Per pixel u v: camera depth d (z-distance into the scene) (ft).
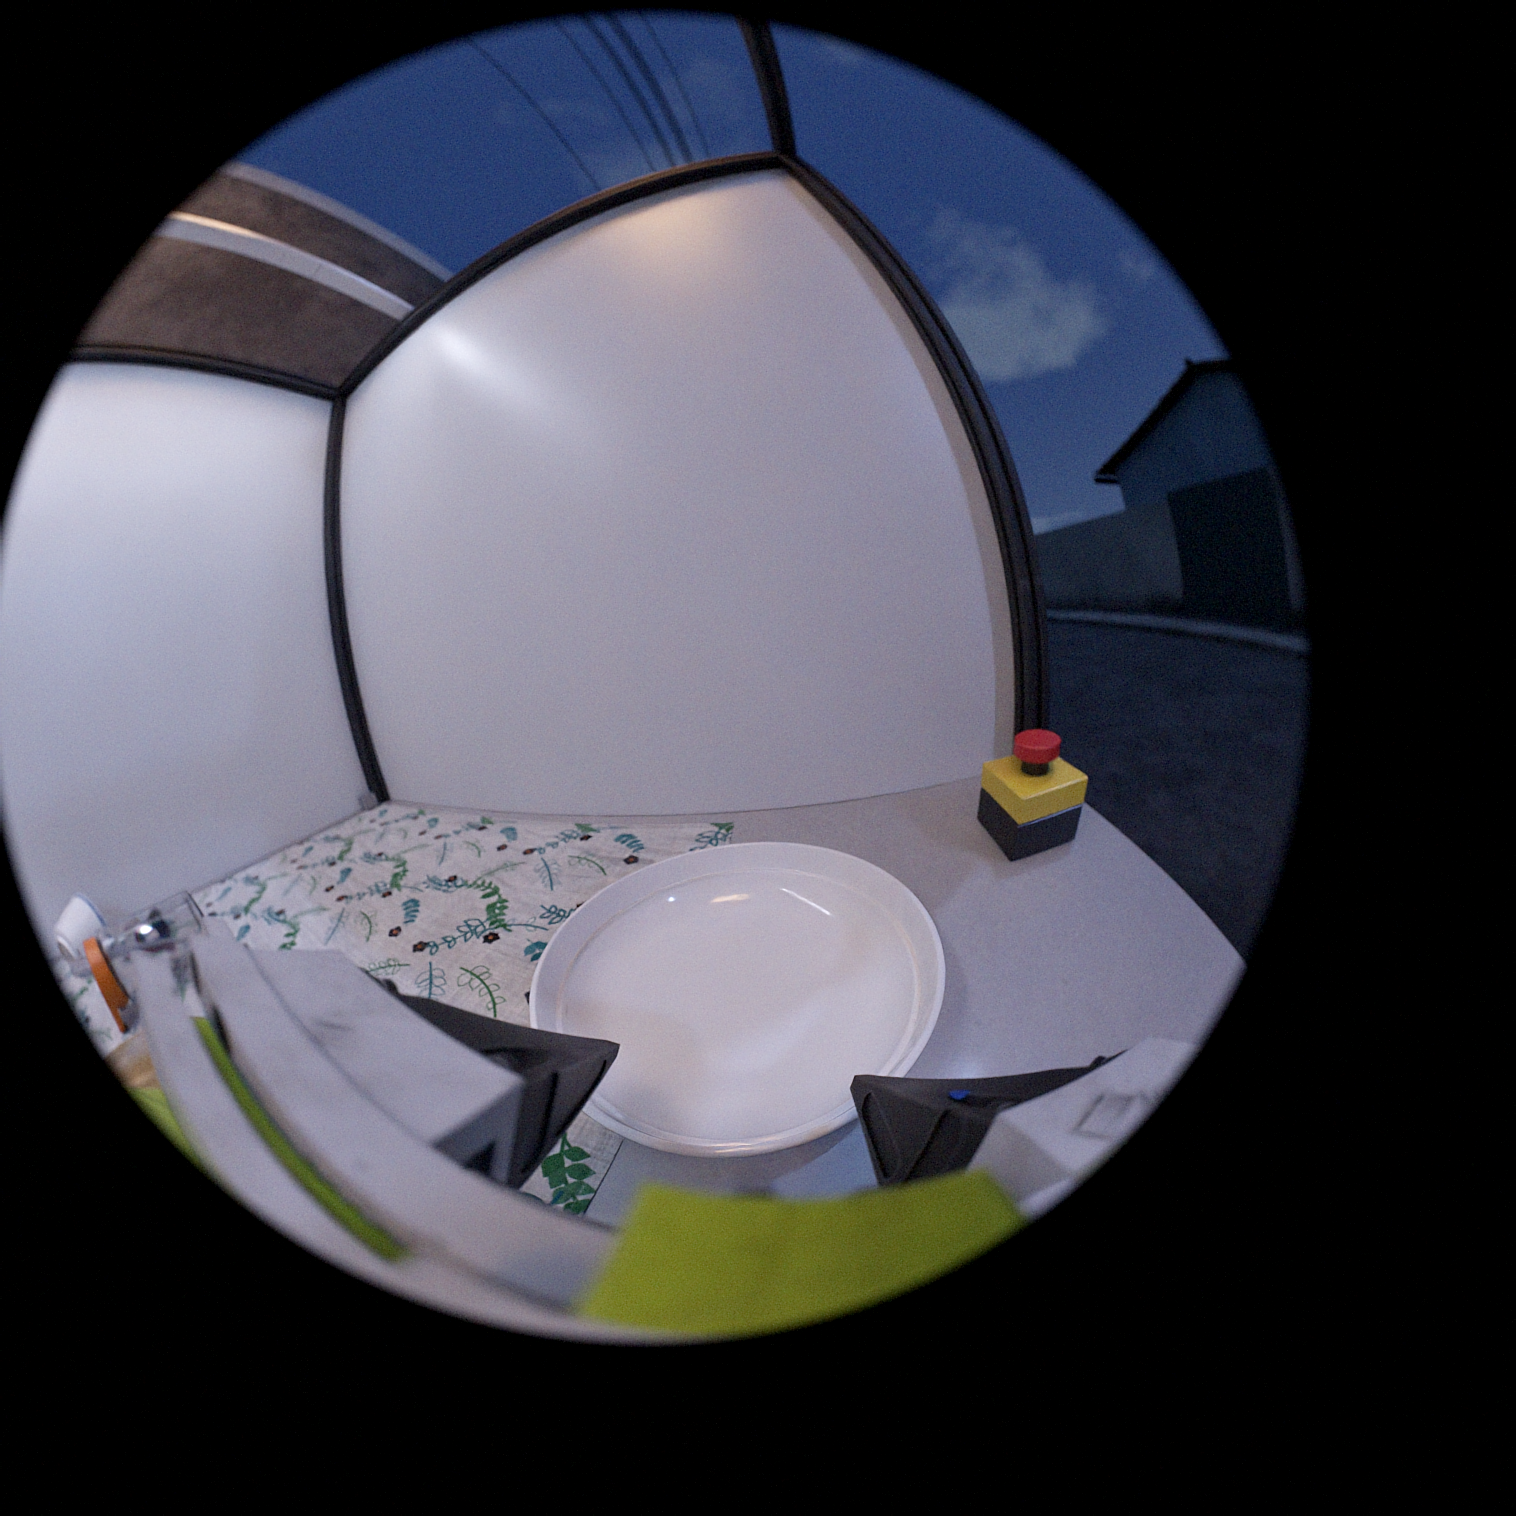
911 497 0.879
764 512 1.045
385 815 1.699
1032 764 0.560
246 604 1.255
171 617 0.800
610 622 1.270
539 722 1.440
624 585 1.232
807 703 1.098
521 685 1.441
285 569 1.496
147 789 0.580
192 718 0.906
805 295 0.814
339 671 1.826
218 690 1.074
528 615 1.377
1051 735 0.546
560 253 1.040
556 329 1.134
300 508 1.558
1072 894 0.340
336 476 1.724
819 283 0.779
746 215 0.751
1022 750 0.574
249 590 1.270
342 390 1.575
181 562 0.829
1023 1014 0.211
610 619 1.269
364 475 1.653
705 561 1.131
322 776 1.629
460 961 0.658
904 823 0.866
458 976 0.607
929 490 0.853
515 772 1.533
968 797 0.845
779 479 1.009
